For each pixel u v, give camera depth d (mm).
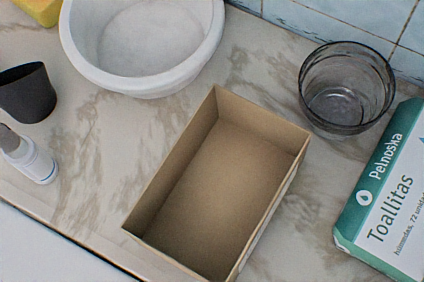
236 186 537
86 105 583
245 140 554
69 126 576
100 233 532
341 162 542
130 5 619
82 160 561
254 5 599
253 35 601
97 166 557
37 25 624
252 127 539
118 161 558
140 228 506
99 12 593
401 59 548
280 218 526
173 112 574
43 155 517
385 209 478
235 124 559
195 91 581
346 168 540
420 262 461
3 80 568
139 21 614
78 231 534
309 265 508
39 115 569
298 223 523
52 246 530
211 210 530
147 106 578
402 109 518
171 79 510
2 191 554
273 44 595
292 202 531
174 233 524
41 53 610
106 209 540
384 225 473
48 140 571
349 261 507
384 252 466
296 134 493
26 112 559
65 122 578
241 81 582
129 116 575
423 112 509
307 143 477
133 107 579
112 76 514
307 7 552
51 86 575
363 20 524
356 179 535
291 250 514
